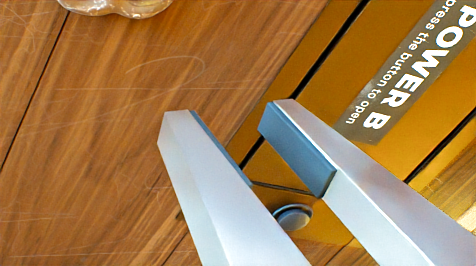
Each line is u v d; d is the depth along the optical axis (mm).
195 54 266
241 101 289
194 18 253
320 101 295
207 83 278
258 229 134
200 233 139
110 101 276
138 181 314
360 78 289
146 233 343
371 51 279
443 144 334
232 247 128
